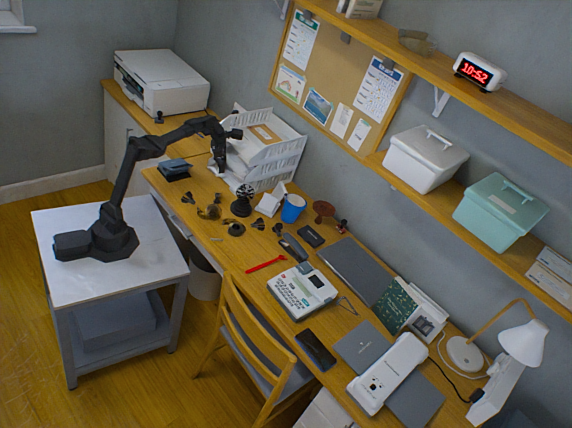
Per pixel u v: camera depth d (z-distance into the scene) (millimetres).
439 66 1200
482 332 1546
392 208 1670
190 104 2176
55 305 1307
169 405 1779
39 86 2061
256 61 1973
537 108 1168
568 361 1349
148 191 1847
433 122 1434
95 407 1689
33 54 1946
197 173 1853
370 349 1375
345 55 1593
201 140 2060
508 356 1445
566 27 1087
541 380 1436
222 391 1892
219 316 1569
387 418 1231
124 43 2218
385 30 1345
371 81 1546
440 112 1400
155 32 2299
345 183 1809
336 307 1501
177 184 1758
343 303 1525
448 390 1368
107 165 2584
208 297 2207
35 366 1740
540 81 1166
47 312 1931
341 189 1836
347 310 1505
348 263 1662
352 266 1655
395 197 1643
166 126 2065
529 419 1515
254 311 1717
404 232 1664
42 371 1733
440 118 1411
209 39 2177
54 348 1818
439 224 1539
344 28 1276
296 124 1912
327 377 1278
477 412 1268
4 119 2048
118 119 2251
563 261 1232
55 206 2425
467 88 1112
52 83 2095
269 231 1703
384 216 1711
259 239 1651
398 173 1320
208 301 2240
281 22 1787
